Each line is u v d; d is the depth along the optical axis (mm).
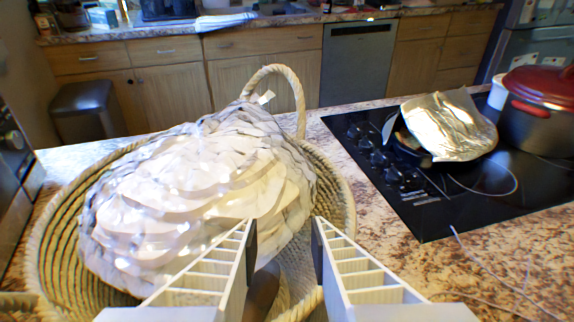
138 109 2180
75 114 1662
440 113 798
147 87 2115
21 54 1597
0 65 1369
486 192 735
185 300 90
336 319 96
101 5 2027
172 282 95
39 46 1810
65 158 852
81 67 1932
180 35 1996
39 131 1643
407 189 743
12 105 1441
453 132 771
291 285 529
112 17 1887
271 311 504
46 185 763
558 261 589
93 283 407
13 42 1541
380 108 1070
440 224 657
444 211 686
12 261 590
